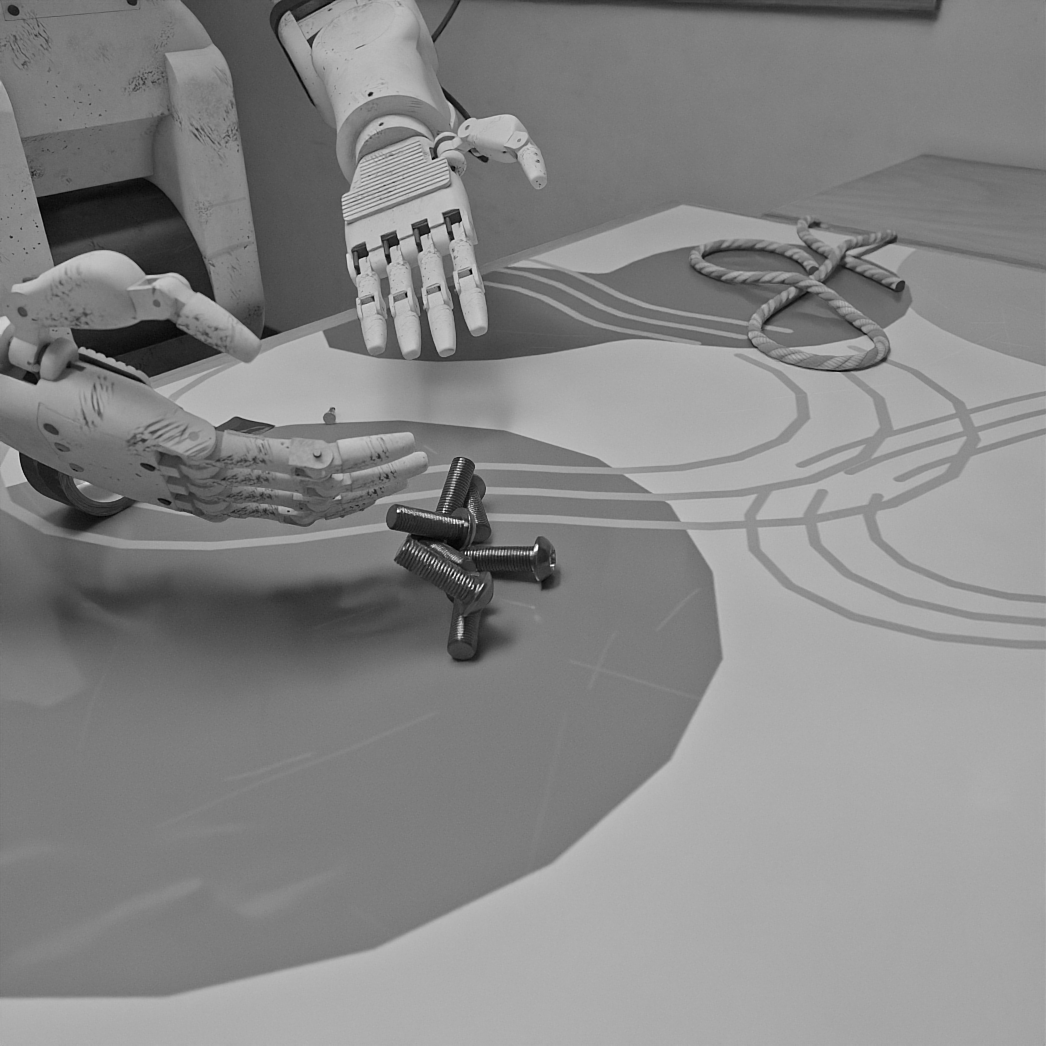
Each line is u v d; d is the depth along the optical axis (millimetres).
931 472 537
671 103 1499
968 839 328
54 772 364
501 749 369
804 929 301
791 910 307
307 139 2172
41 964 298
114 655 421
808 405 611
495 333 727
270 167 2314
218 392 650
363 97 635
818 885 315
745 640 419
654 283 814
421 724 381
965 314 737
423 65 668
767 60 1366
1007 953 293
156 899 316
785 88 1364
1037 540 478
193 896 317
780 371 656
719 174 1489
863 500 514
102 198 714
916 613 432
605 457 561
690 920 305
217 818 344
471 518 461
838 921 303
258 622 438
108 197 716
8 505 531
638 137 1564
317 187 2215
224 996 287
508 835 334
